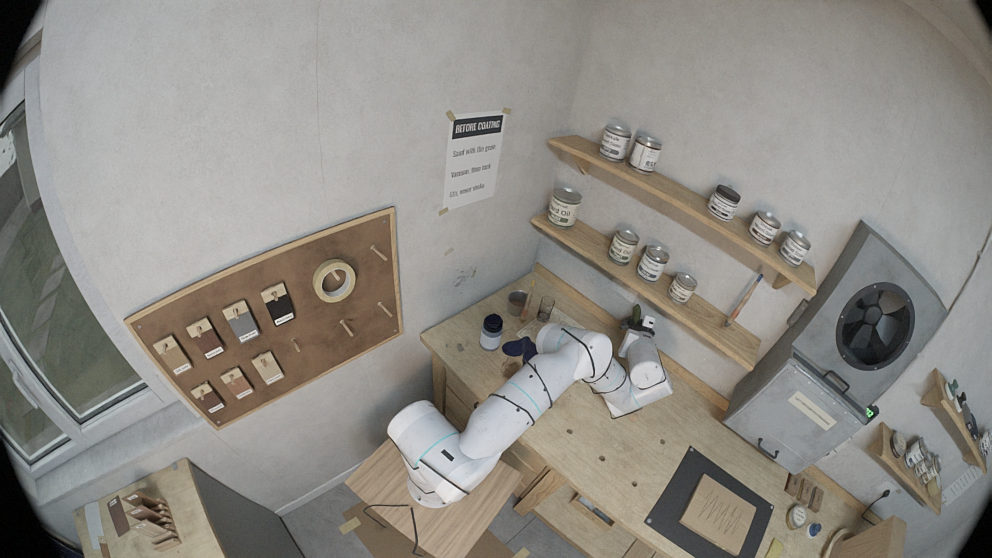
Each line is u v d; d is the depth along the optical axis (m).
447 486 0.509
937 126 0.264
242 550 0.547
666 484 0.851
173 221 0.418
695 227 0.996
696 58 0.774
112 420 0.387
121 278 0.346
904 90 0.324
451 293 1.253
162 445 0.495
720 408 1.099
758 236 0.746
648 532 0.721
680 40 0.780
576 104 1.136
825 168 0.619
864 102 0.451
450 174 0.927
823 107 0.558
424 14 0.585
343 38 0.502
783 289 0.826
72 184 0.188
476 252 1.229
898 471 0.384
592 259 1.145
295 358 0.808
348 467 1.382
